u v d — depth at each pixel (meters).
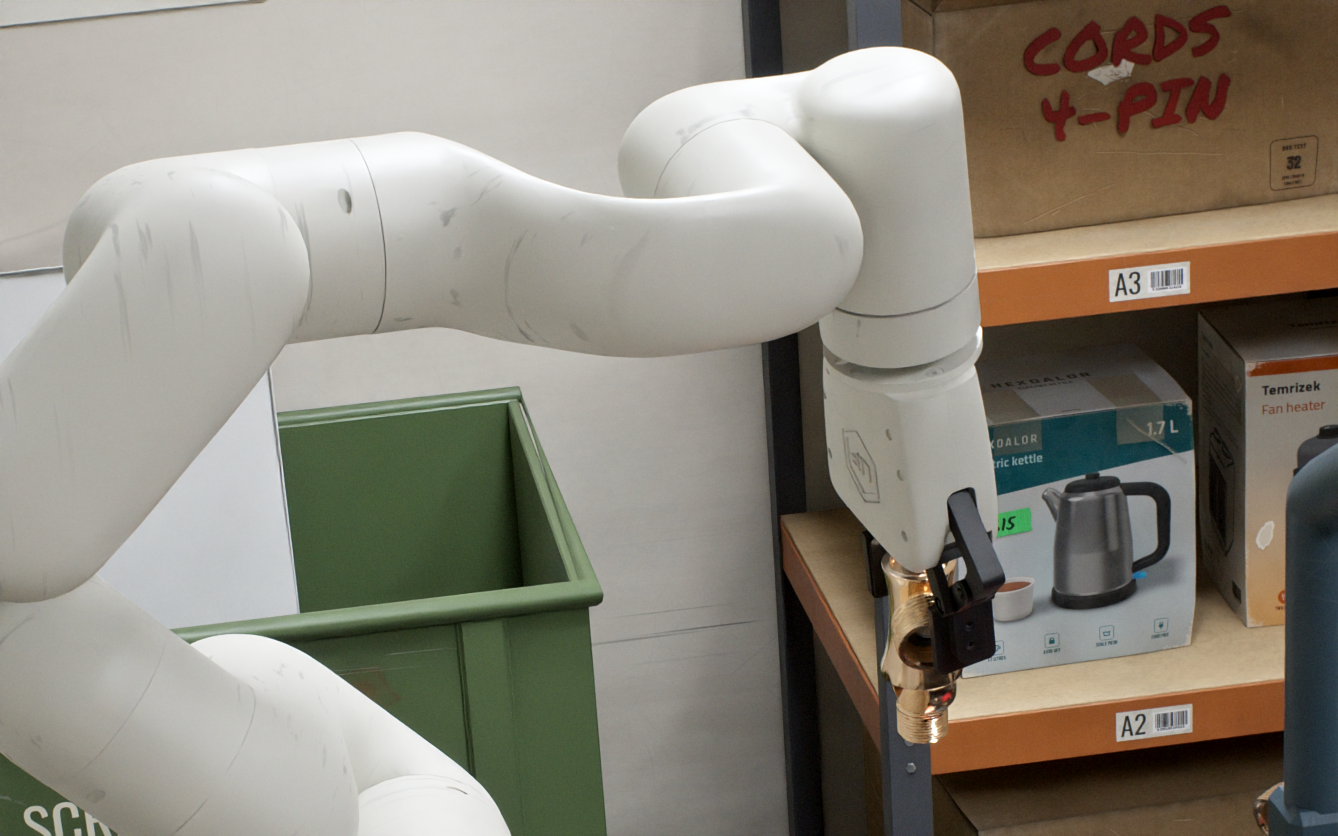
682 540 3.615
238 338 1.271
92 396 1.254
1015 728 3.066
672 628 3.651
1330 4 2.958
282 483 3.450
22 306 3.399
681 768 3.716
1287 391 3.107
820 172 1.386
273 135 3.396
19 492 1.249
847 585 3.387
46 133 3.367
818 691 3.701
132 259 1.258
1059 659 3.148
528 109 3.418
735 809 3.743
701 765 3.717
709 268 1.354
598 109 3.427
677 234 1.345
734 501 3.605
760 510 3.613
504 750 2.989
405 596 3.543
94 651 1.344
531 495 3.303
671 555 3.619
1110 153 2.974
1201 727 3.089
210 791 1.362
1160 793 3.193
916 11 2.950
